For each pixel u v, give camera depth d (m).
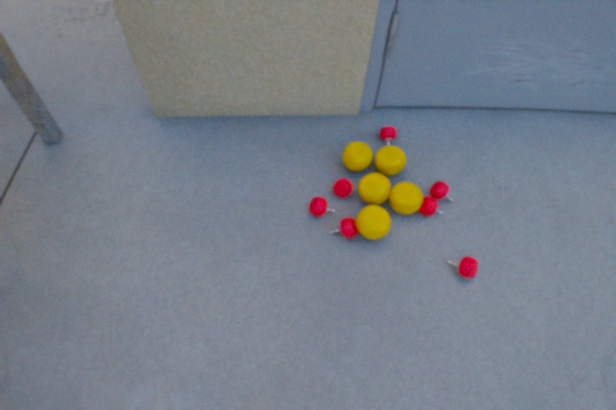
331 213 0.722
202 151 0.807
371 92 0.852
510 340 0.584
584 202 0.763
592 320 0.605
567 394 0.531
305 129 0.860
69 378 0.521
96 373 0.529
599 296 0.632
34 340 0.550
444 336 0.587
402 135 0.860
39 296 0.595
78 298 0.598
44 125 0.760
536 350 0.574
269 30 0.702
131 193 0.732
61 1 1.241
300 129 0.859
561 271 0.662
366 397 0.530
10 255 0.637
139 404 0.508
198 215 0.707
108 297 0.603
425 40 0.759
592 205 0.759
